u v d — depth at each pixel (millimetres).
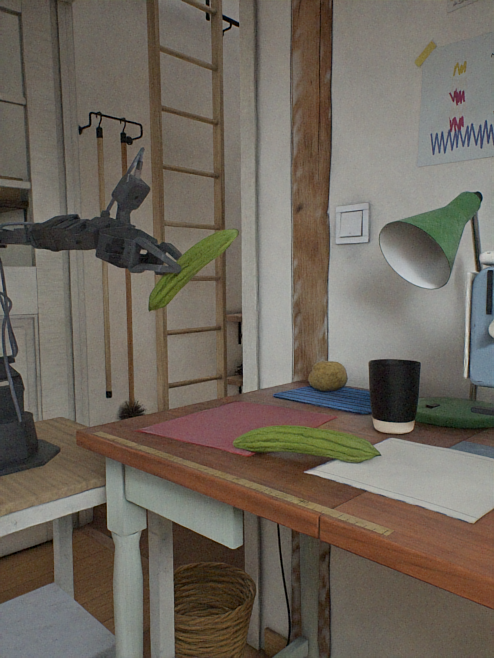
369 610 1244
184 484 688
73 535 2160
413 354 1122
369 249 1173
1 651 1109
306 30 1238
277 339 1371
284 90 1299
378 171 1146
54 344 2062
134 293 2550
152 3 2371
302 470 673
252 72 1345
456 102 1026
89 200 2359
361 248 1187
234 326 3036
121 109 2447
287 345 1350
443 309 1072
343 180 1205
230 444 779
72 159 2122
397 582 1189
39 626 1183
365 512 551
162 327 2496
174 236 2699
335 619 1312
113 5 2393
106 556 1992
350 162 1190
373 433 831
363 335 1199
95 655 1093
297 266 1305
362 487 610
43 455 1081
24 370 2001
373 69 1138
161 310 2492
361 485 616
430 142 1065
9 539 2000
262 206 1373
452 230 839
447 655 1123
